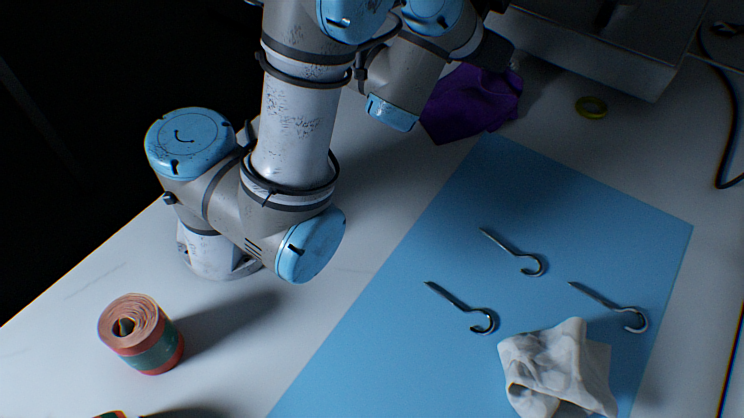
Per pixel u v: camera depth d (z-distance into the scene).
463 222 0.682
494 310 0.605
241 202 0.444
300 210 0.427
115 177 1.840
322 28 0.328
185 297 0.601
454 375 0.556
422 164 0.743
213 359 0.557
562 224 0.685
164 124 0.490
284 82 0.363
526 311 0.605
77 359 0.552
